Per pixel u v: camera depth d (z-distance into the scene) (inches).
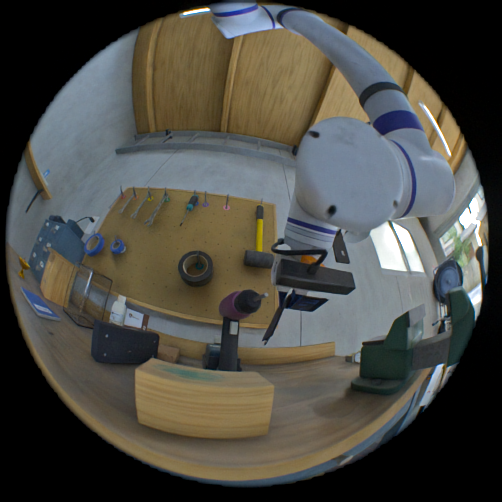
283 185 36.09
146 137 40.43
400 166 2.55
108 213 21.75
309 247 9.14
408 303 23.61
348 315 20.63
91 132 20.56
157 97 33.53
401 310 22.20
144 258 19.23
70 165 18.02
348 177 3.22
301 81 29.08
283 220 29.23
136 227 21.60
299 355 16.00
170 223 23.26
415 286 27.62
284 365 14.34
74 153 17.57
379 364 4.51
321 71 22.65
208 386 3.32
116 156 35.62
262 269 21.86
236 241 23.64
